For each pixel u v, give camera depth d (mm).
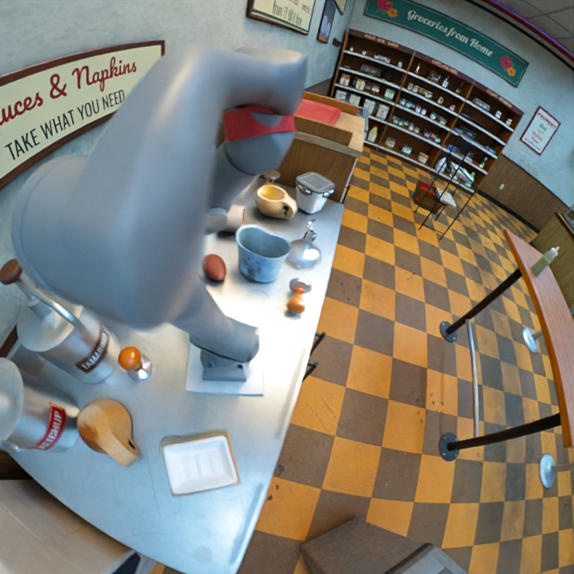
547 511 843
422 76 2878
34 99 217
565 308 820
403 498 1035
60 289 75
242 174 282
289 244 604
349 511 989
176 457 365
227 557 286
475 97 2726
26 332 281
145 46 357
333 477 1100
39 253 66
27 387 251
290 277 677
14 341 340
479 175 3564
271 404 477
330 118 959
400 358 1584
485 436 969
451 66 2535
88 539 277
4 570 98
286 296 639
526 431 723
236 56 107
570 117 1968
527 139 2727
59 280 70
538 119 2359
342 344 1590
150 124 63
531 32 1446
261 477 389
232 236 737
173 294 92
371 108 3388
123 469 348
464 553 774
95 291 67
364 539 701
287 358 541
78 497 288
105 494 309
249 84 125
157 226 69
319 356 1519
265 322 586
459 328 1822
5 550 124
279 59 158
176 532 300
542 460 1105
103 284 64
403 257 2220
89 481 314
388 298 1885
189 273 101
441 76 2737
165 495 338
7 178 237
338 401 1363
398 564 445
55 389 345
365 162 3446
